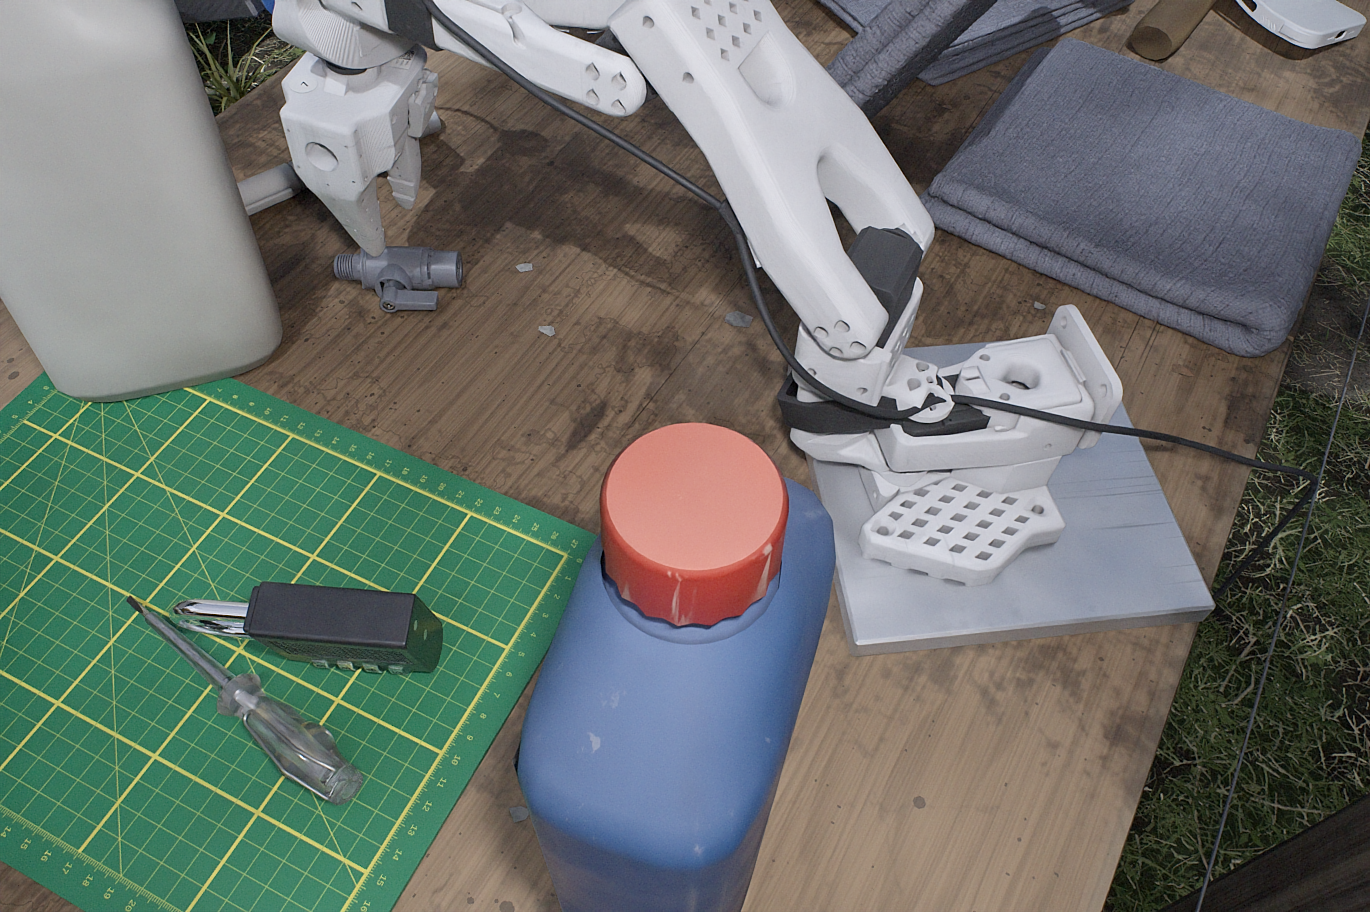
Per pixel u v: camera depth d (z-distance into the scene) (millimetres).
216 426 503
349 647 387
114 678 427
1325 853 536
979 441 421
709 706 220
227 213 459
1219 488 498
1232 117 635
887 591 445
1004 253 579
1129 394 530
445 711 422
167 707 421
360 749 412
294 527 471
